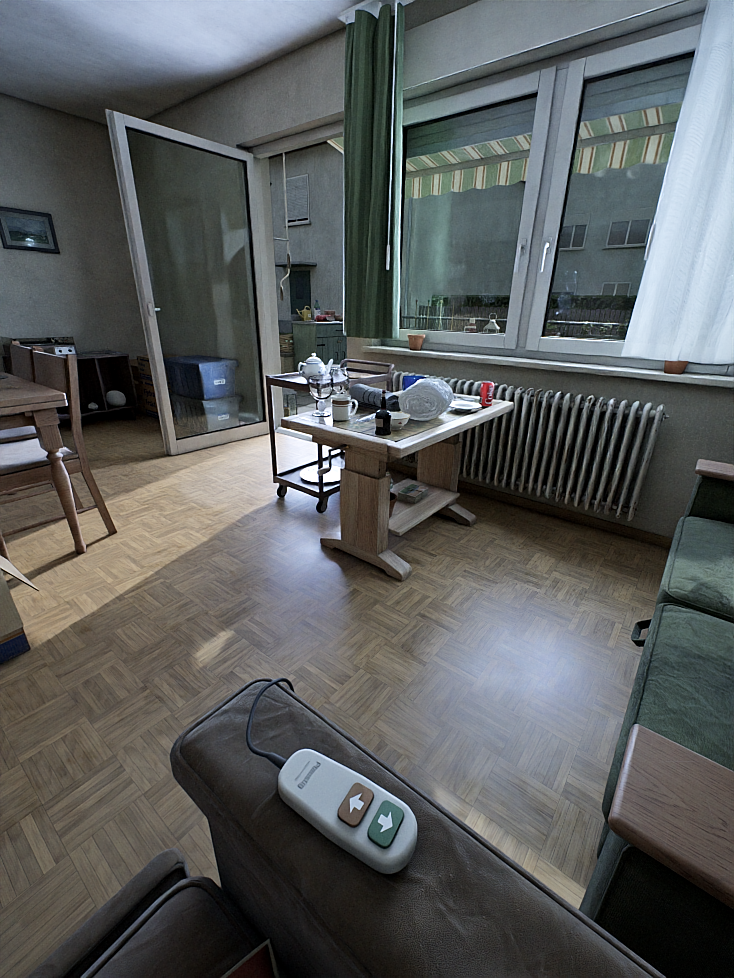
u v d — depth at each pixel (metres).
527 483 2.426
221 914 0.501
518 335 2.424
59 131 3.612
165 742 1.165
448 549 2.128
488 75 2.146
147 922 0.492
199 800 0.444
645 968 0.331
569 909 0.362
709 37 1.489
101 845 0.942
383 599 1.754
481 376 2.526
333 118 2.681
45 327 3.876
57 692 1.306
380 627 1.601
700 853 0.437
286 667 1.415
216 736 0.490
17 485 1.819
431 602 1.743
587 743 1.189
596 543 2.215
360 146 2.309
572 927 0.342
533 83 2.025
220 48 2.648
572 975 0.319
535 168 2.120
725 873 0.422
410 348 2.731
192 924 0.482
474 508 2.571
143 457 3.283
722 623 1.000
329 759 0.444
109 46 2.654
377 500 1.816
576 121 1.978
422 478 2.452
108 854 0.927
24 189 3.535
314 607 1.698
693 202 1.612
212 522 2.337
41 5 2.297
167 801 1.028
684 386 1.949
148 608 1.672
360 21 2.104
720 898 0.414
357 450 1.698
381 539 1.914
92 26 2.463
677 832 0.455
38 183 3.593
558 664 1.452
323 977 0.415
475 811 1.022
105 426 4.064
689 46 1.685
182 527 2.278
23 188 3.529
